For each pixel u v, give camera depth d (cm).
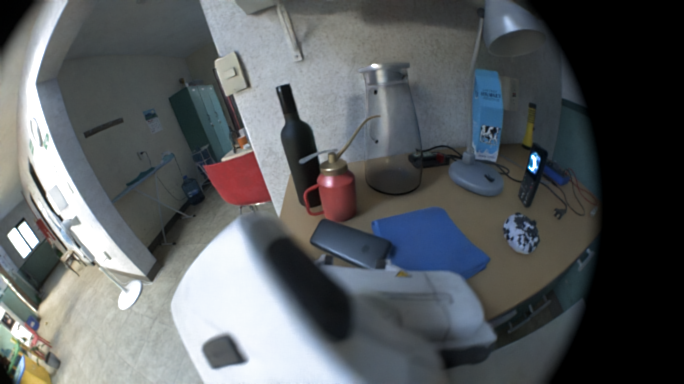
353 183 29.4
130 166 175.5
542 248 8.9
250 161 93.4
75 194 91.2
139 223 182.1
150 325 104.1
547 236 9.0
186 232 209.1
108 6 48.9
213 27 33.6
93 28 59.4
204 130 269.5
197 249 173.5
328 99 43.7
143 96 188.9
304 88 42.9
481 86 22.9
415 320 7.1
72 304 136.2
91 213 100.2
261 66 40.4
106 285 159.2
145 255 147.9
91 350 78.2
